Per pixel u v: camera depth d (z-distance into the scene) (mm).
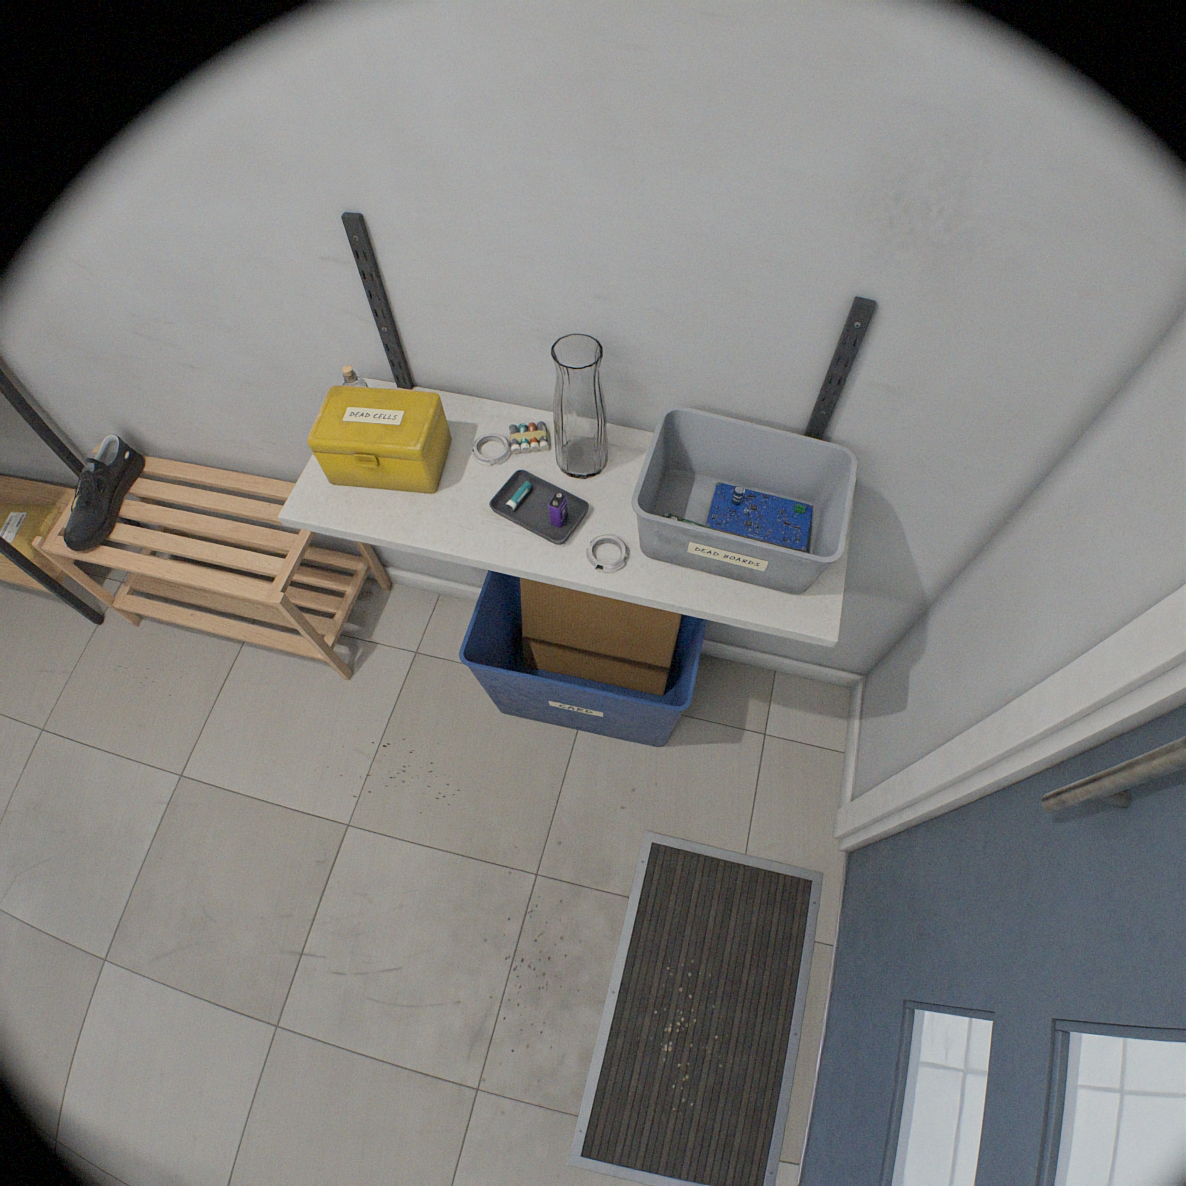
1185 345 627
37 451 1496
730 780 1553
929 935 1004
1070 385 768
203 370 1109
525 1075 1289
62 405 1287
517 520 933
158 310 985
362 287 884
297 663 1618
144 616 1649
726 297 788
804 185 640
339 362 1032
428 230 782
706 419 901
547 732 1578
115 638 1621
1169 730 598
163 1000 1295
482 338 931
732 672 1664
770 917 1430
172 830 1440
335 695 1590
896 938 1122
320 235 813
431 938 1385
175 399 1202
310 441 877
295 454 1297
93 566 1702
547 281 821
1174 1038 492
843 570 945
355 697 1591
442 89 615
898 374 827
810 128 586
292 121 665
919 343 778
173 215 805
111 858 1404
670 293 800
